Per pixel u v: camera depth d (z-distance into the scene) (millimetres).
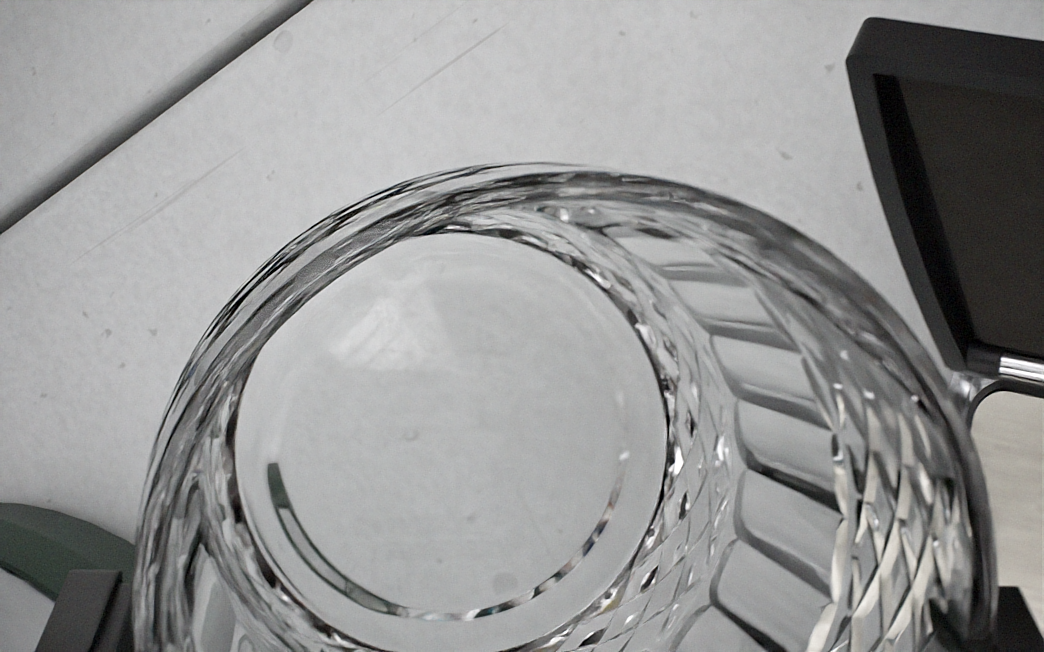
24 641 406
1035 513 360
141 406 452
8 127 465
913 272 342
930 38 301
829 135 384
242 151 439
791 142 387
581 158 405
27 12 462
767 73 388
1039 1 366
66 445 461
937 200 331
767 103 389
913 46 301
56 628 235
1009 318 349
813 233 386
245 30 440
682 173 396
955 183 325
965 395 366
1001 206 325
